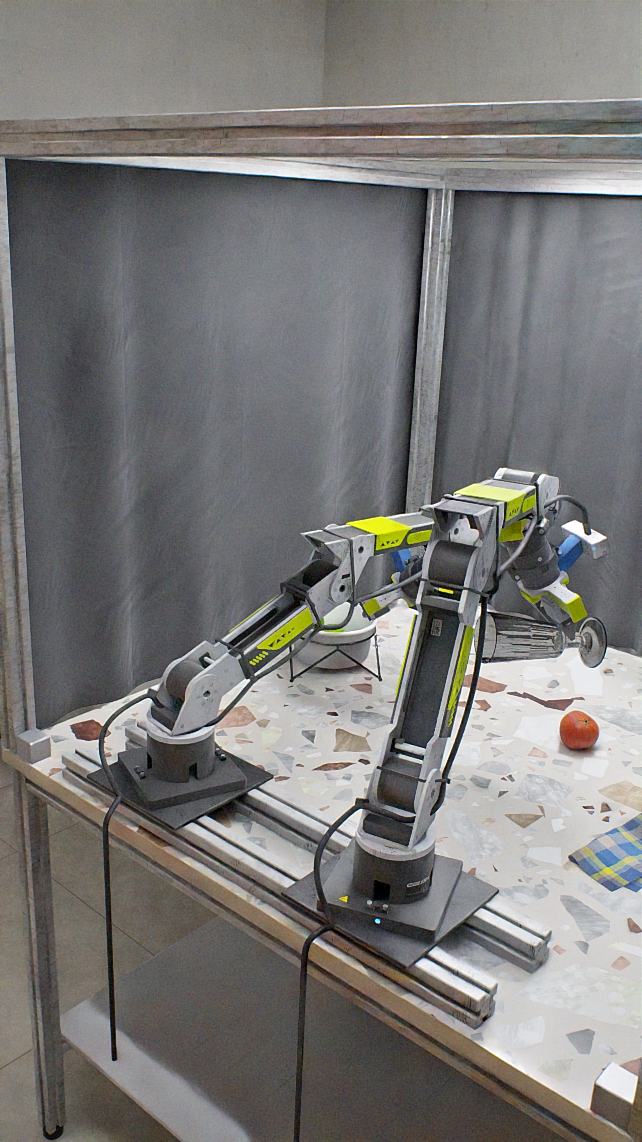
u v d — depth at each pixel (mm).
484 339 2123
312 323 1919
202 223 1656
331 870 1257
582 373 1980
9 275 1363
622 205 1862
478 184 1981
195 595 1845
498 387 2115
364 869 1180
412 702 1230
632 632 2058
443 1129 1633
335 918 1172
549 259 1982
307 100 3160
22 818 1633
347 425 2087
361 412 2108
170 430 1717
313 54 3130
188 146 1045
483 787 1543
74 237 1491
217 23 2837
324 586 1496
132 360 1632
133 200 1559
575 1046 1064
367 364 2080
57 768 1542
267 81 3023
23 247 1434
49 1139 1846
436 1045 1121
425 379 2166
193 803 1385
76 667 1700
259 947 2022
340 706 1775
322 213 1866
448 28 2859
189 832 1335
